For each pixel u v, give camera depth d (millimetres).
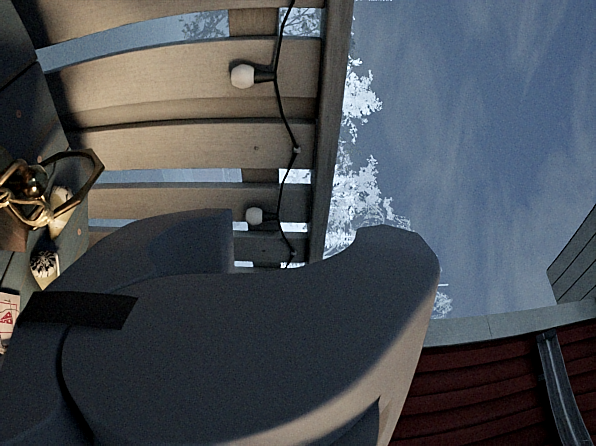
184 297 60
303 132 547
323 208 649
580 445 825
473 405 1100
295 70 464
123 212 689
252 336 51
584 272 1492
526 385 1104
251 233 756
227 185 646
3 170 137
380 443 76
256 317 56
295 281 67
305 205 674
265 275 69
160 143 557
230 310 57
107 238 83
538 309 1347
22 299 281
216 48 433
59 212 236
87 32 381
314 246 737
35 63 271
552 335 1131
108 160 579
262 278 68
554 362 1057
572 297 1577
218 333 51
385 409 69
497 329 1295
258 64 456
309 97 499
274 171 637
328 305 60
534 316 1323
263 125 536
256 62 453
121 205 673
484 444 977
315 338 51
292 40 428
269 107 534
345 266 74
